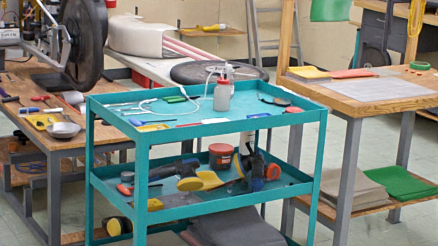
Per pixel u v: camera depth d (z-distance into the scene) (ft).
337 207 10.441
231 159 10.321
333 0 10.708
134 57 12.968
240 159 9.964
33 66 13.504
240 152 10.511
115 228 10.430
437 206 13.768
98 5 12.383
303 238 12.139
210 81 11.174
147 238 10.193
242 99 10.126
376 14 17.601
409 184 11.915
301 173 10.036
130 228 10.532
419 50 17.244
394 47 17.228
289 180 10.080
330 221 10.654
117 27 13.043
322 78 10.765
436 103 10.444
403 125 12.425
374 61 20.268
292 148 11.182
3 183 11.861
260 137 16.912
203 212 8.877
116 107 9.394
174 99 9.752
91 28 10.566
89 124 9.336
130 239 10.132
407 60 12.377
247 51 23.046
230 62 12.507
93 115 9.441
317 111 9.358
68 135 9.788
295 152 11.196
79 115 10.920
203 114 9.350
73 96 11.685
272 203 13.408
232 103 9.908
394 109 10.026
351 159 10.114
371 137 17.440
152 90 9.776
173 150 15.720
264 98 10.246
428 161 16.101
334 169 11.604
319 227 12.576
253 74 11.896
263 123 8.952
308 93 10.431
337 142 16.928
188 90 10.074
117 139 10.086
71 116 10.850
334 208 10.919
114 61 20.741
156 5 20.906
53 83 12.459
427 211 13.517
